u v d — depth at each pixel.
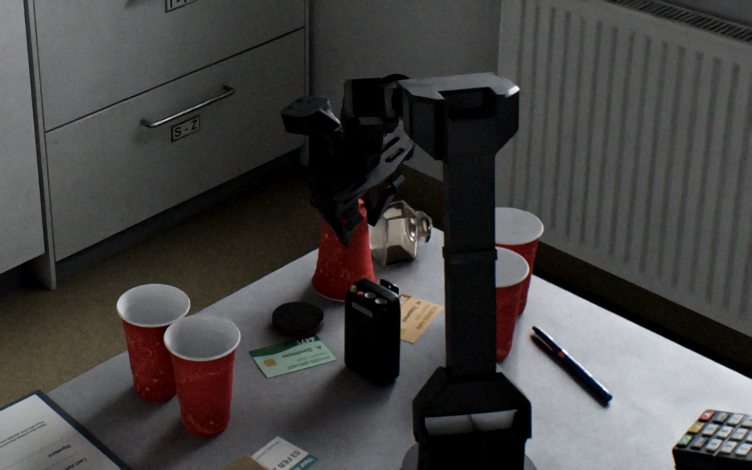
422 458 1.389
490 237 1.319
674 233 2.786
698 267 2.769
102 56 3.098
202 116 3.349
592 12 2.776
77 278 3.238
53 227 3.149
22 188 3.048
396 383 1.656
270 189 3.550
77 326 3.075
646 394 1.624
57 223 3.153
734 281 2.719
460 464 1.371
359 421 1.600
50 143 3.074
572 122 2.891
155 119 3.254
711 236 2.728
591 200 2.911
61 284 3.220
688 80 2.663
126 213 3.280
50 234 3.149
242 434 1.589
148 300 1.658
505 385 1.352
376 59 3.392
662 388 1.633
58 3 2.979
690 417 1.588
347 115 1.594
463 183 1.303
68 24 3.012
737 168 2.642
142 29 3.150
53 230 3.152
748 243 2.675
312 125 1.729
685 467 1.424
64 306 3.143
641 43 2.714
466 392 1.349
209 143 3.390
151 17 3.157
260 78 3.439
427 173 3.376
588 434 1.568
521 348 1.706
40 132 3.048
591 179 2.895
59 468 1.548
